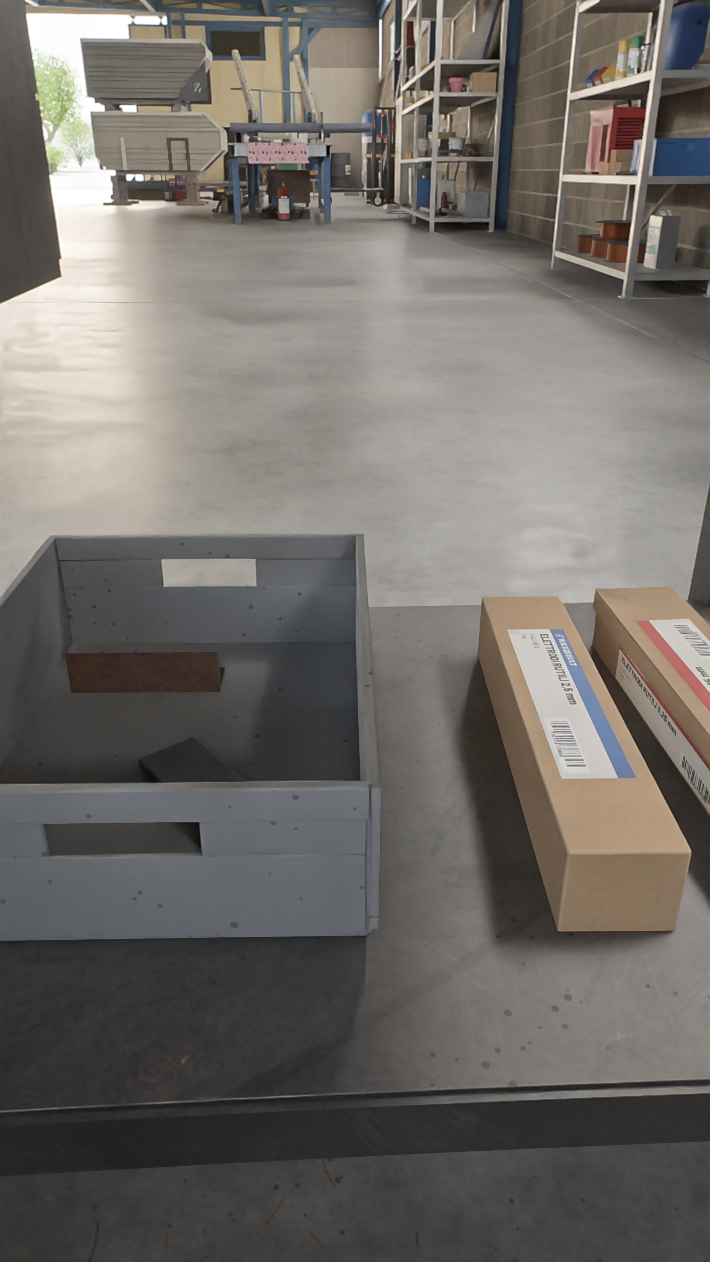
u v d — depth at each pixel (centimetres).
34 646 79.1
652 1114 48.1
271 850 53.0
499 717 77.0
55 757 72.7
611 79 523.1
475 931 56.9
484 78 931.8
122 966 54.5
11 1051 49.3
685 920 57.8
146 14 2514.9
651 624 81.6
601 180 516.4
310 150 1082.9
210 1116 46.5
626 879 54.9
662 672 73.9
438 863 62.5
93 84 1586.0
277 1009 51.7
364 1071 48.1
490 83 933.8
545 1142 48.8
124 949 55.6
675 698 71.3
